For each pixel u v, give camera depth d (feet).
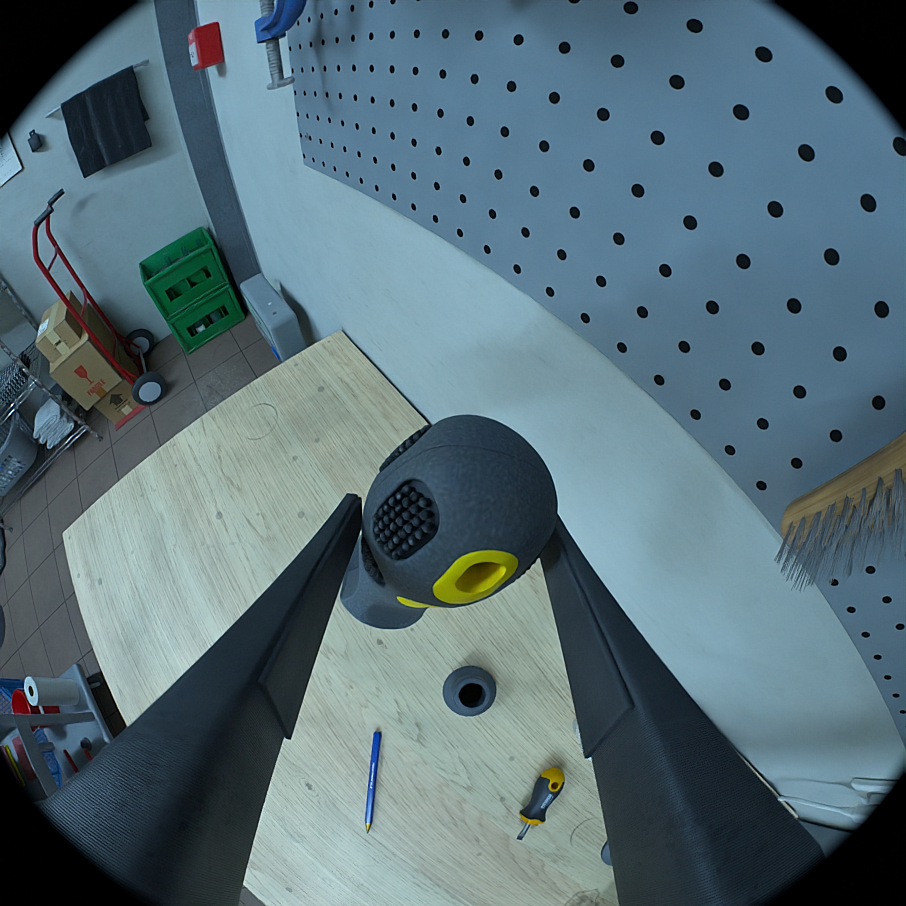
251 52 0.801
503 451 0.257
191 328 5.429
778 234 0.263
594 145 0.370
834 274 0.230
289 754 0.979
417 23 0.360
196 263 4.419
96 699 2.718
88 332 3.336
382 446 1.601
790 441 0.388
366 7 0.370
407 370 1.565
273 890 0.625
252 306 2.271
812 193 0.199
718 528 0.675
